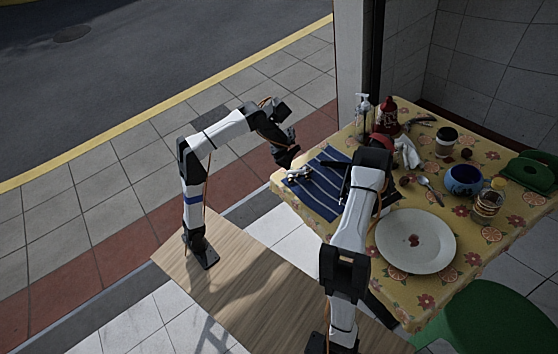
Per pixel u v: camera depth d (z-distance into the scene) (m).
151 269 1.951
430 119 1.261
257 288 1.051
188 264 1.162
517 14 1.610
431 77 2.174
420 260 0.903
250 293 1.044
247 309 1.012
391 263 0.898
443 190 1.045
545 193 0.965
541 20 1.564
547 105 1.707
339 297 0.644
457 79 2.021
